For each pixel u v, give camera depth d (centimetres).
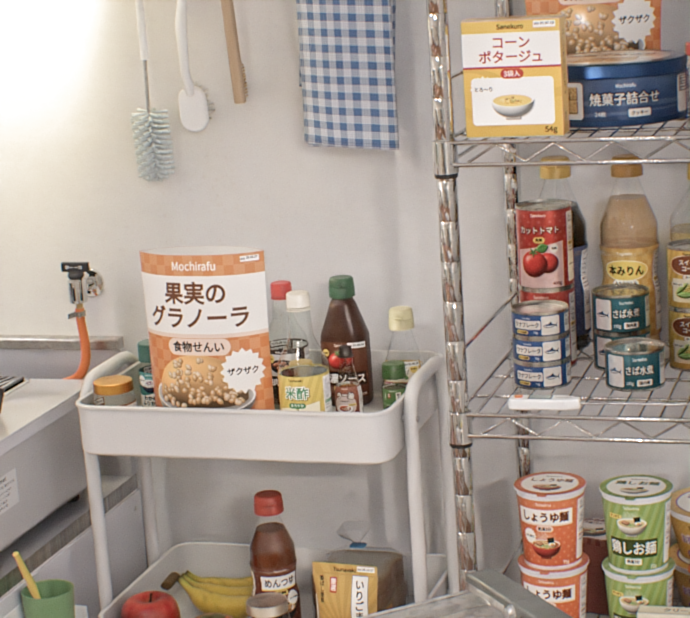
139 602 250.9
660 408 251.6
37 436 252.0
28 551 248.7
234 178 263.3
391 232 257.7
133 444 239.1
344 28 245.1
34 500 251.3
